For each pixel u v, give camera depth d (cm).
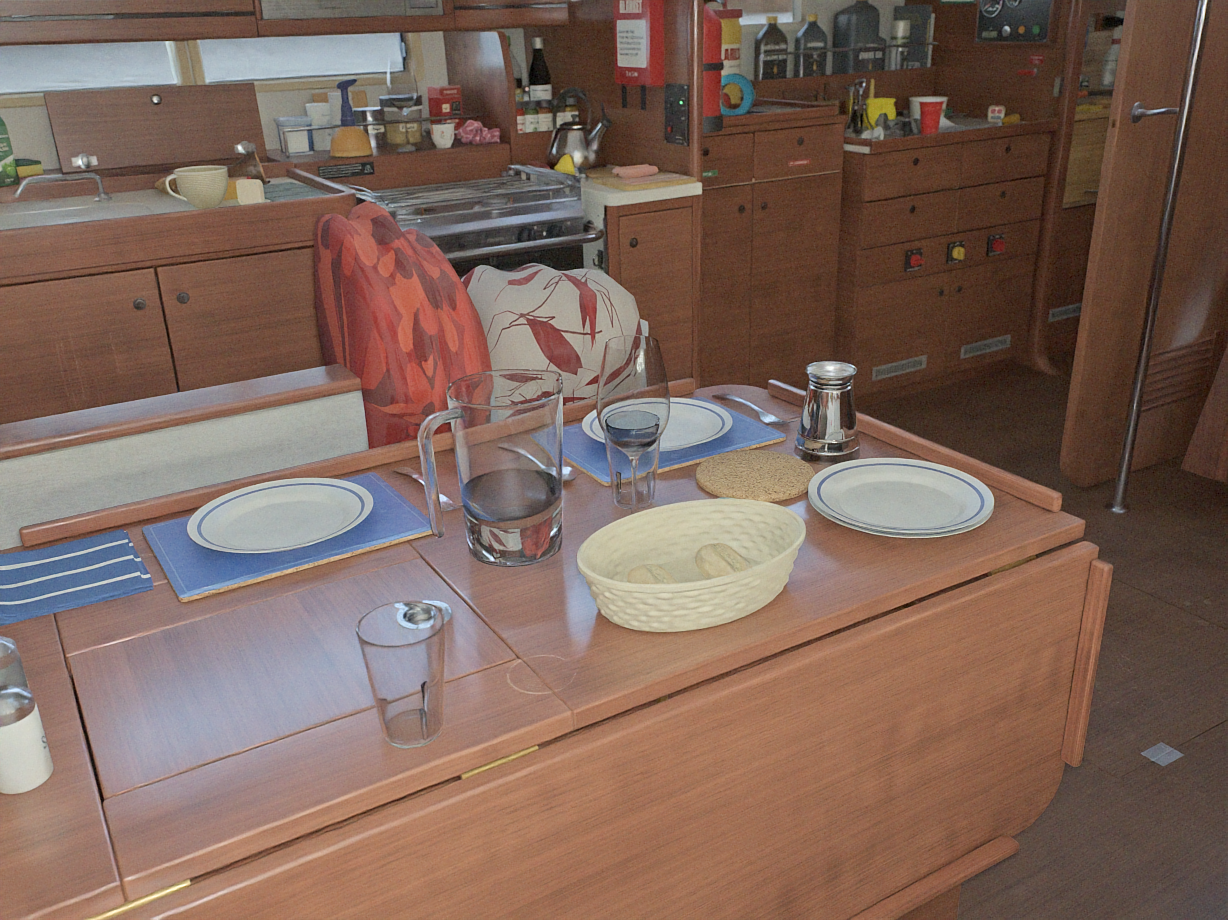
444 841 88.8
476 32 311.6
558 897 97.7
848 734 111.9
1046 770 134.5
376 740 91.5
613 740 95.0
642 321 186.9
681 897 106.5
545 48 335.1
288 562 120.2
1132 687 218.0
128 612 112.6
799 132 327.6
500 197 267.6
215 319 231.3
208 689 99.3
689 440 149.2
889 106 368.9
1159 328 296.0
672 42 278.7
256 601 113.9
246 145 290.8
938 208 356.1
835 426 141.1
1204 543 273.2
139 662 103.8
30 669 103.3
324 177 285.1
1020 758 130.5
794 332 351.9
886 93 399.3
